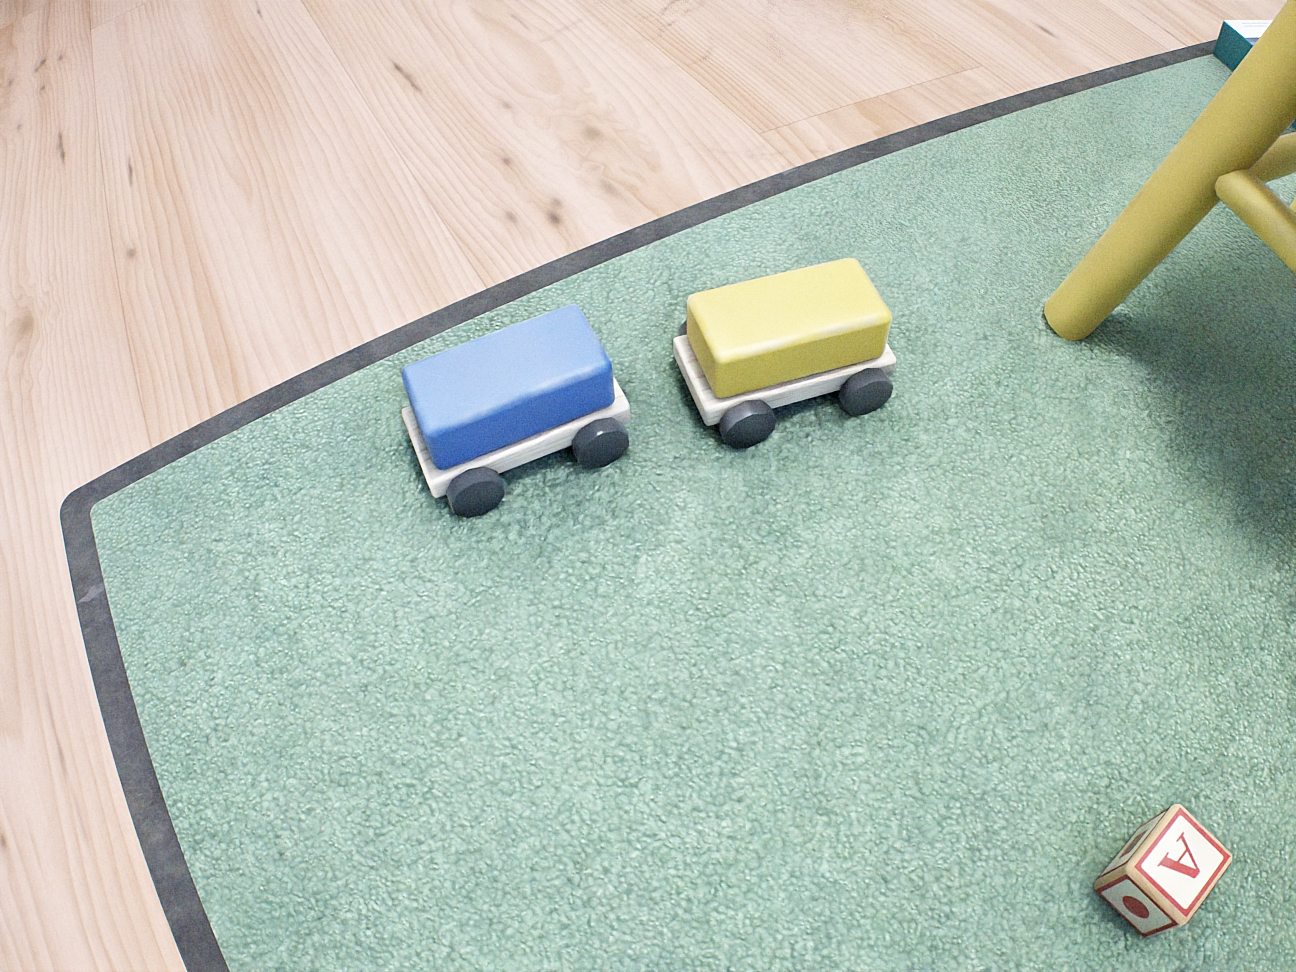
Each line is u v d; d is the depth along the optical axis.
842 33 0.637
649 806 0.336
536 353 0.390
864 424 0.430
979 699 0.356
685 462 0.420
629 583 0.387
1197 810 0.323
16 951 0.292
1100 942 0.297
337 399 0.443
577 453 0.404
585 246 0.508
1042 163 0.542
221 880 0.314
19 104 0.655
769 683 0.362
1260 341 0.462
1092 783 0.333
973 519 0.402
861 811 0.333
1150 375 0.447
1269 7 0.732
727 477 0.415
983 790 0.335
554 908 0.314
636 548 0.396
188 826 0.325
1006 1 0.679
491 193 0.536
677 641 0.373
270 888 0.314
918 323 0.465
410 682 0.363
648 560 0.393
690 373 0.420
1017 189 0.526
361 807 0.334
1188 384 0.444
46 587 0.393
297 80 0.622
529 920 0.311
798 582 0.387
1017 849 0.321
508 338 0.395
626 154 0.553
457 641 0.373
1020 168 0.538
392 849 0.325
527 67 0.613
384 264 0.505
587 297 0.476
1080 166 0.542
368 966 0.299
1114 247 0.409
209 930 0.306
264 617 0.378
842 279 0.412
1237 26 0.610
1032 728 0.348
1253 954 0.286
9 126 0.635
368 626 0.377
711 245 0.496
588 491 0.412
